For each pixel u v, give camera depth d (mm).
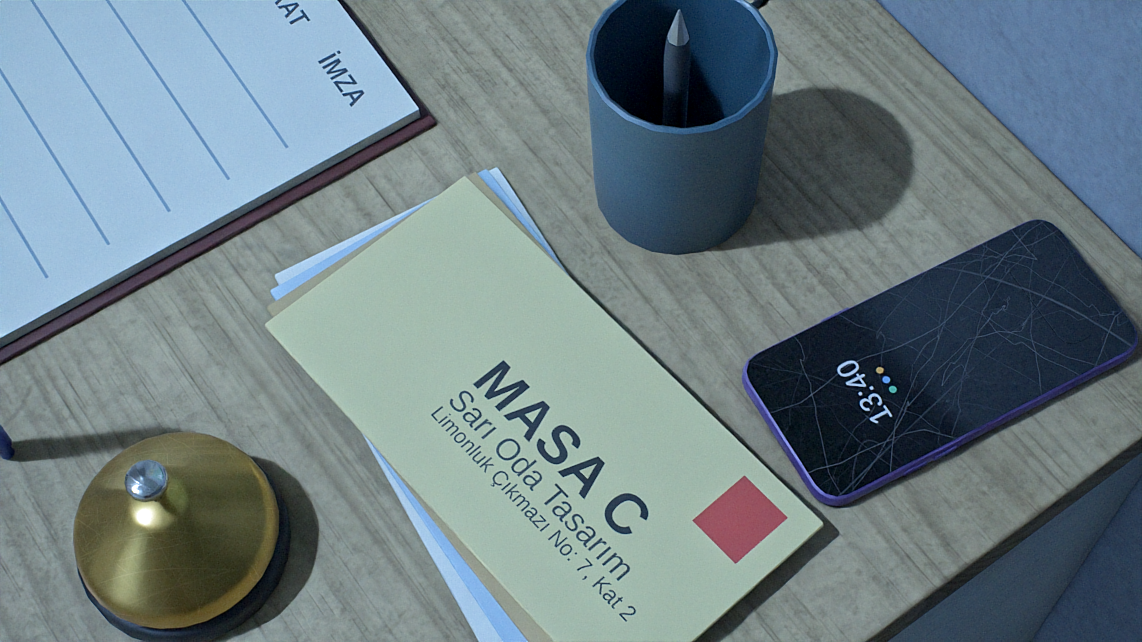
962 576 688
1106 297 726
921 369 712
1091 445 704
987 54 765
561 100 791
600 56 705
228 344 736
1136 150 710
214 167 766
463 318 725
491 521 681
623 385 708
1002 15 739
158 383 728
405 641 672
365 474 706
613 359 714
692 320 736
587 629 660
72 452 714
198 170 765
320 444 713
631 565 671
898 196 762
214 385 727
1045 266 733
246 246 758
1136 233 743
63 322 739
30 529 698
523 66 801
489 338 720
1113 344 715
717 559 672
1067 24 703
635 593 666
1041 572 885
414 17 816
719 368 725
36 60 795
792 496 683
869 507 693
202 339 737
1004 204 759
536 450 695
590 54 685
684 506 682
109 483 667
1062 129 747
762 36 693
